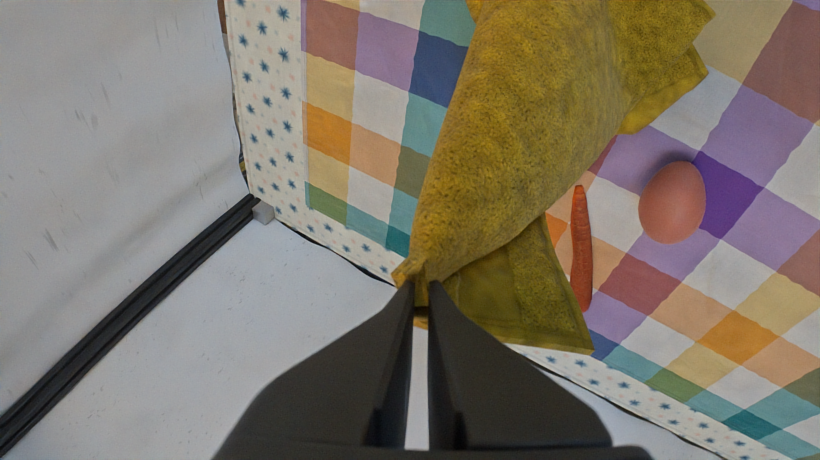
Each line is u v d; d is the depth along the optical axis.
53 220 0.427
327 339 0.639
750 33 0.255
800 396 0.411
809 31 0.232
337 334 0.644
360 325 0.093
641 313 0.476
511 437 0.054
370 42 0.440
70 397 0.500
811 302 0.343
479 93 0.166
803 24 0.231
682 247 0.396
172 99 0.514
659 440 0.569
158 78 0.485
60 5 0.326
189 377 0.563
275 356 0.605
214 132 0.624
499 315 0.162
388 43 0.430
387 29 0.420
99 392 0.517
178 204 0.627
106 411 0.504
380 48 0.439
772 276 0.355
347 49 0.460
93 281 0.528
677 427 0.565
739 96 0.287
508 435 0.054
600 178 0.403
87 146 0.430
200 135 0.600
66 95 0.384
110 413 0.504
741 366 0.437
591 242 0.442
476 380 0.069
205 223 0.692
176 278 0.641
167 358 0.575
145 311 0.596
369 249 0.678
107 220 0.507
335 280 0.706
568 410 0.060
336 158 0.583
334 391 0.065
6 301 0.401
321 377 0.070
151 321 0.602
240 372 0.577
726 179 0.332
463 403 0.063
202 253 0.668
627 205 0.404
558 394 0.064
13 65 0.315
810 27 0.230
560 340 0.162
